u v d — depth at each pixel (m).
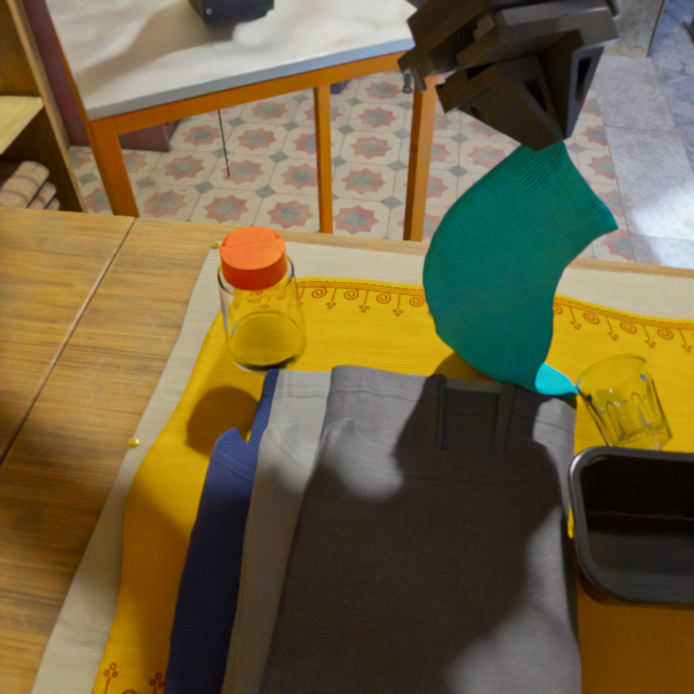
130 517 0.418
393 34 0.795
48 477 0.453
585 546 0.349
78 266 0.596
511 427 0.443
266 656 0.342
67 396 0.499
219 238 0.621
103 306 0.563
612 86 2.524
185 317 0.546
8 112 1.442
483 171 2.138
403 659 0.334
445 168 2.149
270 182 2.102
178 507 0.425
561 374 0.483
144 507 0.423
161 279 0.584
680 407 0.476
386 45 0.786
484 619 0.353
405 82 2.465
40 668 0.365
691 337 0.519
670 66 2.640
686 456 0.385
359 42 0.781
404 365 0.503
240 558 0.389
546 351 0.461
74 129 2.199
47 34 1.949
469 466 0.413
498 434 0.436
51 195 1.601
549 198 0.361
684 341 0.517
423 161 0.943
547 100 0.330
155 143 2.198
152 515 0.420
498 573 0.370
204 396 0.482
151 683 0.354
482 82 0.322
